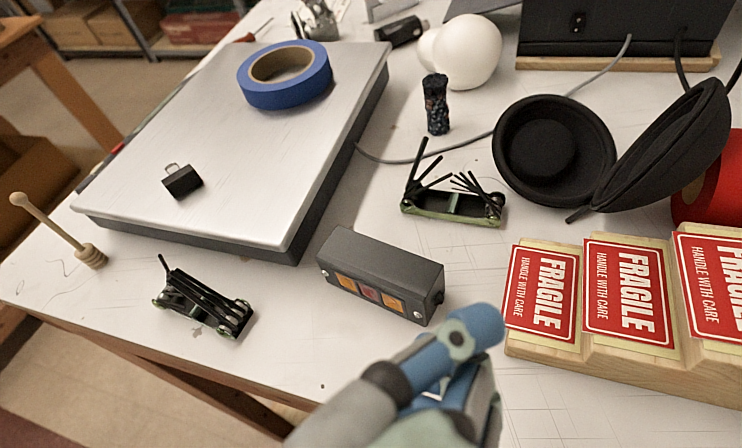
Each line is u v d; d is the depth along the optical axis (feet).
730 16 1.675
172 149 1.451
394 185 1.408
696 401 0.853
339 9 2.383
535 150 1.237
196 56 9.151
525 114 1.293
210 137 1.456
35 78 9.972
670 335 0.804
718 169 0.918
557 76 1.629
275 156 1.321
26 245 1.553
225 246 1.258
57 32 9.710
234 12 8.237
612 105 1.466
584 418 0.870
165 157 1.427
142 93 8.489
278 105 1.473
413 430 0.357
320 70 1.468
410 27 1.940
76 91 4.987
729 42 1.572
